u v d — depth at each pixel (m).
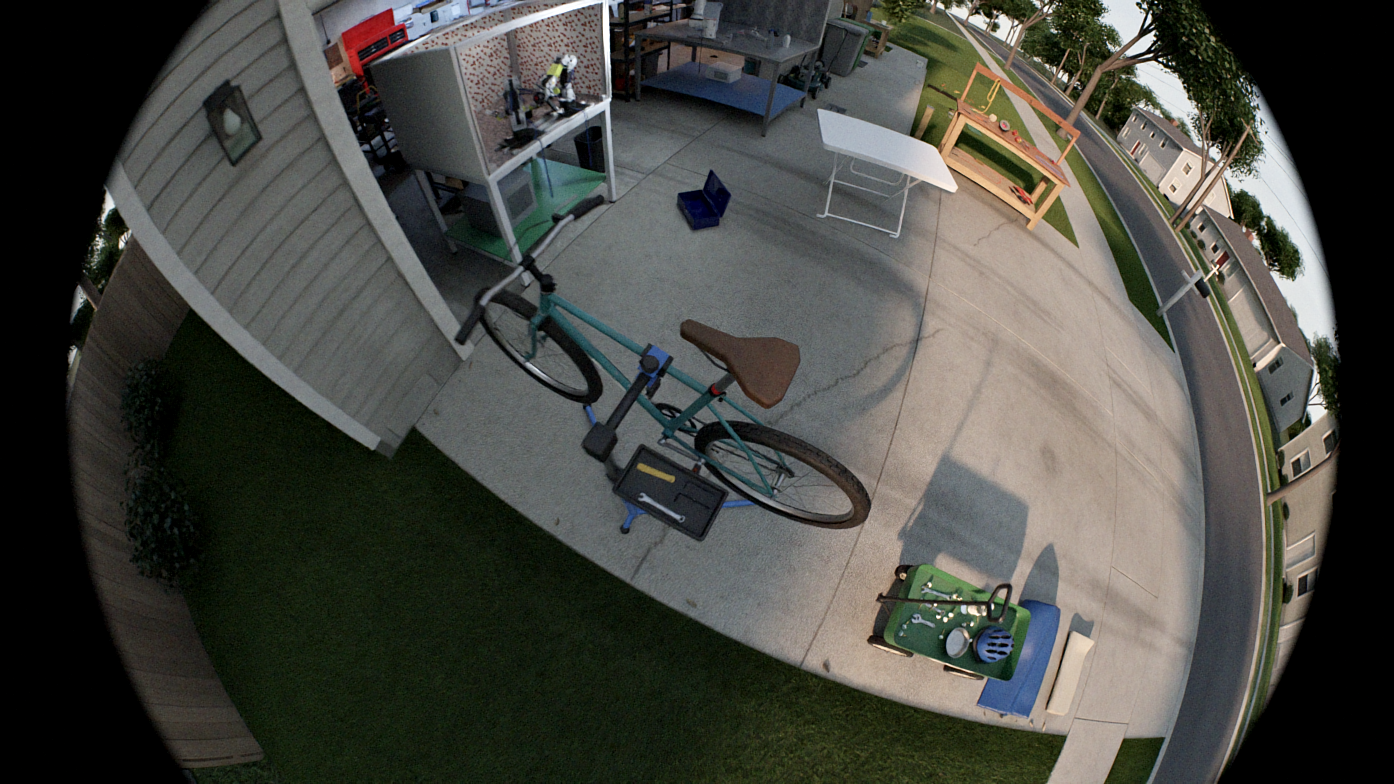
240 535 1.412
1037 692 1.408
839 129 2.432
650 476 1.166
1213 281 8.156
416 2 3.561
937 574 1.569
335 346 1.253
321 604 1.403
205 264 0.490
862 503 1.134
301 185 0.758
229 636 1.032
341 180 0.918
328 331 1.192
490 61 1.790
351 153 0.876
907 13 6.619
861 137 2.419
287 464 1.716
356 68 3.466
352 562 1.568
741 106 3.393
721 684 1.573
